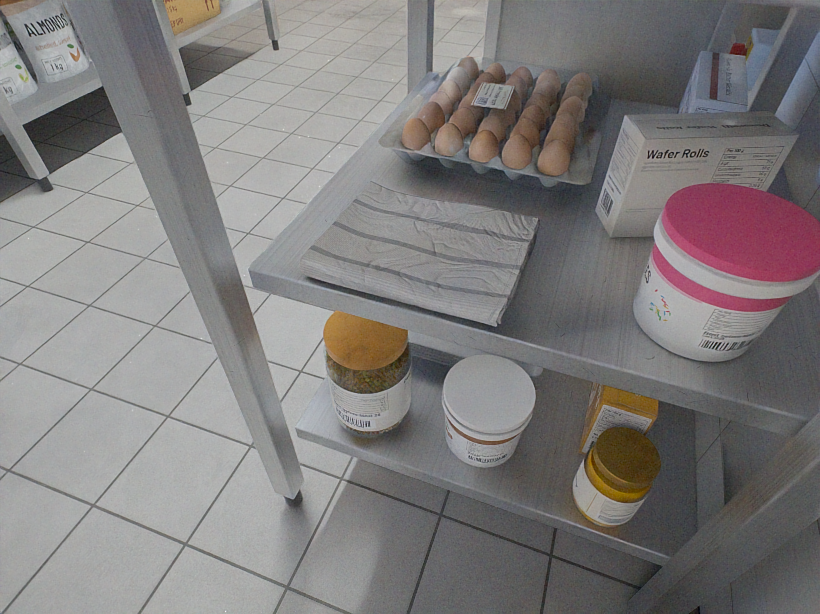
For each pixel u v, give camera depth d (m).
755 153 0.546
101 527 0.908
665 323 0.475
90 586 0.842
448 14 3.042
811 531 0.535
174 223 0.485
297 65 2.448
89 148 1.856
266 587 0.842
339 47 2.628
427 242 0.575
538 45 1.522
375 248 0.564
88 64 1.823
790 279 0.396
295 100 2.172
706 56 0.765
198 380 1.135
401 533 0.905
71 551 0.880
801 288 0.409
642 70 1.473
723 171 0.558
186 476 0.976
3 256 1.425
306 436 0.808
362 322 0.710
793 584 0.542
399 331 0.699
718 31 1.309
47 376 1.138
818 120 0.781
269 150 1.867
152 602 0.826
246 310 0.600
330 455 1.010
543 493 0.732
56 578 0.850
